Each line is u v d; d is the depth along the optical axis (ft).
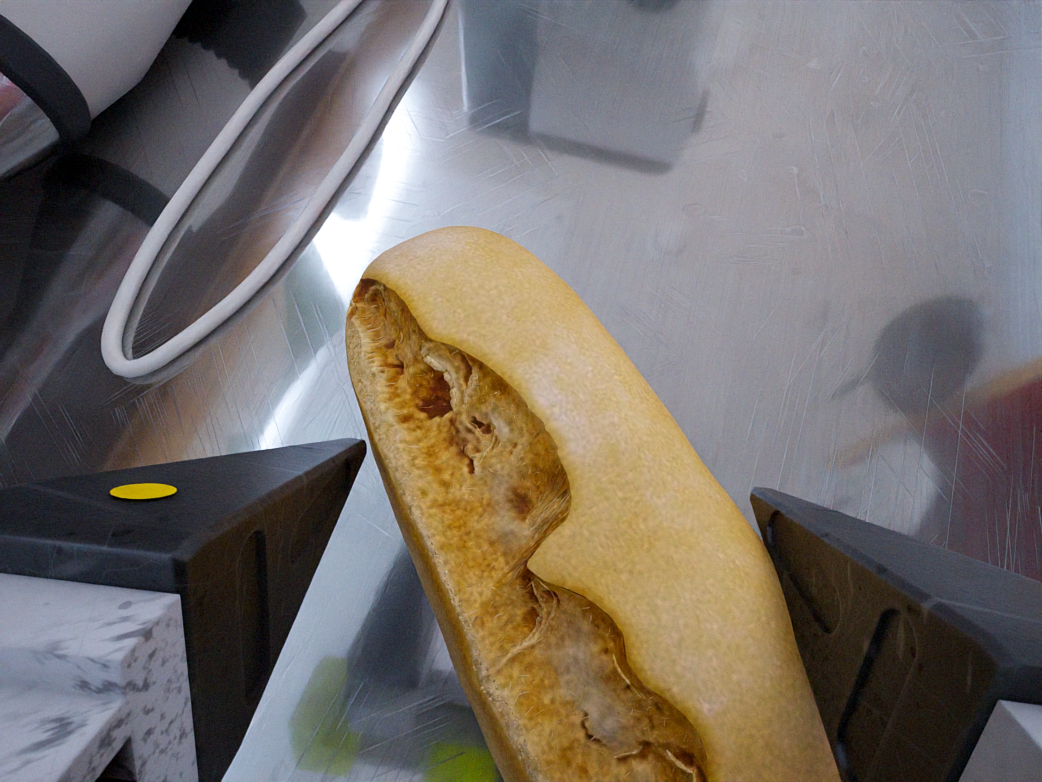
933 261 0.567
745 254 0.581
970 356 0.526
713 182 0.619
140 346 0.576
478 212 0.620
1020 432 0.496
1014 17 0.691
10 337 0.589
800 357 0.534
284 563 0.258
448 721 0.433
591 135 0.655
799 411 0.514
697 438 0.509
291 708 0.442
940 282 0.557
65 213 0.650
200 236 0.627
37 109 0.569
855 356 0.532
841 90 0.661
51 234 0.639
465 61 0.713
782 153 0.630
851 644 0.246
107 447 0.535
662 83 0.681
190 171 0.665
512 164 0.644
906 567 0.238
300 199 0.640
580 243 0.597
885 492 0.482
